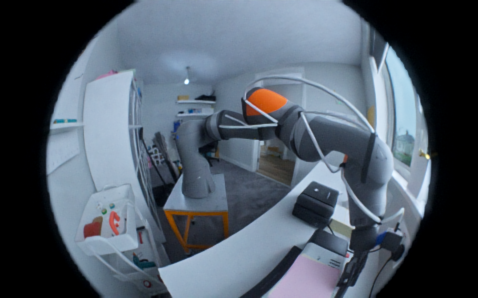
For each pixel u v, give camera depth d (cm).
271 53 114.3
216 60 145.7
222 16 42.8
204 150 262.8
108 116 35.4
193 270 19.0
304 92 135.5
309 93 131.3
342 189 53.1
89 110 21.4
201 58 132.4
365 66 35.1
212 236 102.9
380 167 8.8
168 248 78.2
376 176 9.4
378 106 37.1
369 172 10.7
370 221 9.2
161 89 215.4
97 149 34.2
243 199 166.4
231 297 13.0
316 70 107.6
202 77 225.3
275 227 34.8
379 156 9.2
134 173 58.6
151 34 39.7
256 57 133.3
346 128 15.8
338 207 33.2
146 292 22.4
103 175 40.2
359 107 80.1
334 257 13.6
